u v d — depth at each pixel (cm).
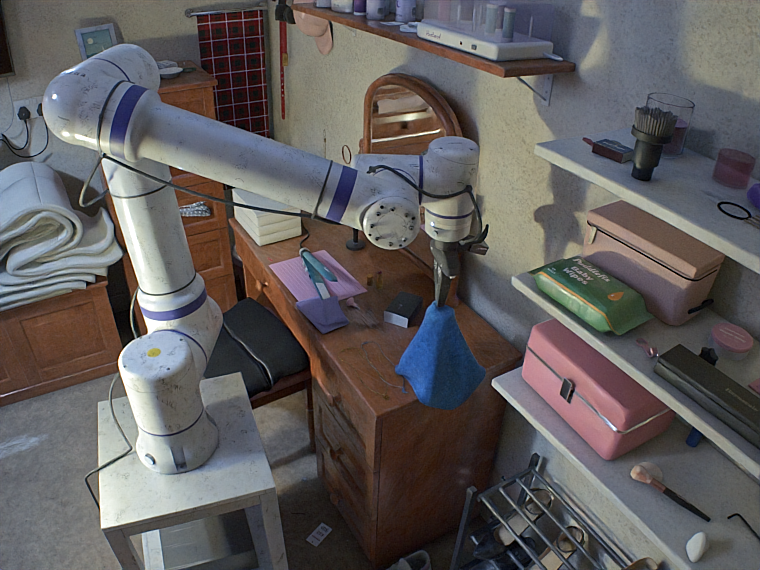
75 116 86.3
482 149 145.0
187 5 229.7
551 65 107.5
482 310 163.8
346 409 150.2
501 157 139.4
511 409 163.2
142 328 247.0
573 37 109.3
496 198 145.4
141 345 119.7
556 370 108.1
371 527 159.0
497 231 148.5
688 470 98.7
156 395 114.3
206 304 131.9
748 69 79.8
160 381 112.9
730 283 93.1
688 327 93.2
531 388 117.6
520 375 120.9
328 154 229.9
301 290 169.9
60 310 220.0
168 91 201.9
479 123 143.2
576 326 93.7
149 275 120.2
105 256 218.6
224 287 259.3
